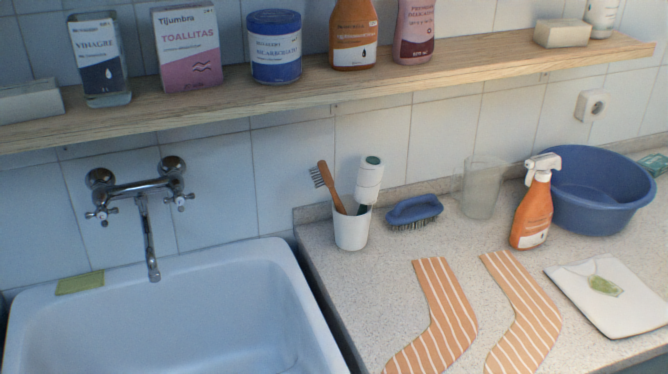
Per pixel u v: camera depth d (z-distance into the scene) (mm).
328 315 1316
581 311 1185
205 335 1424
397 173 1475
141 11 1050
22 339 1142
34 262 1245
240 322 1442
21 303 1222
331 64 1126
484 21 1322
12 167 1118
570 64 1204
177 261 1343
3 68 1017
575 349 1100
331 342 1140
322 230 1414
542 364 1070
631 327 1130
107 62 939
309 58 1187
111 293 1274
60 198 1188
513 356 1081
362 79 1095
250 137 1270
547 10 1367
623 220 1364
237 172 1306
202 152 1248
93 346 1322
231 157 1280
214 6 990
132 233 1294
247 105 996
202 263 1338
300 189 1394
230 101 981
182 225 1330
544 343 1108
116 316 1306
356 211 1376
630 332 1118
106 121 922
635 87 1616
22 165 1123
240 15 1118
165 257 1361
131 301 1301
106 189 1142
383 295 1225
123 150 1181
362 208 1318
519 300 1206
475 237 1393
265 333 1480
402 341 1118
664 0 1481
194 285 1341
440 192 1542
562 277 1255
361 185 1271
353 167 1414
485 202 1512
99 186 1144
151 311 1333
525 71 1171
